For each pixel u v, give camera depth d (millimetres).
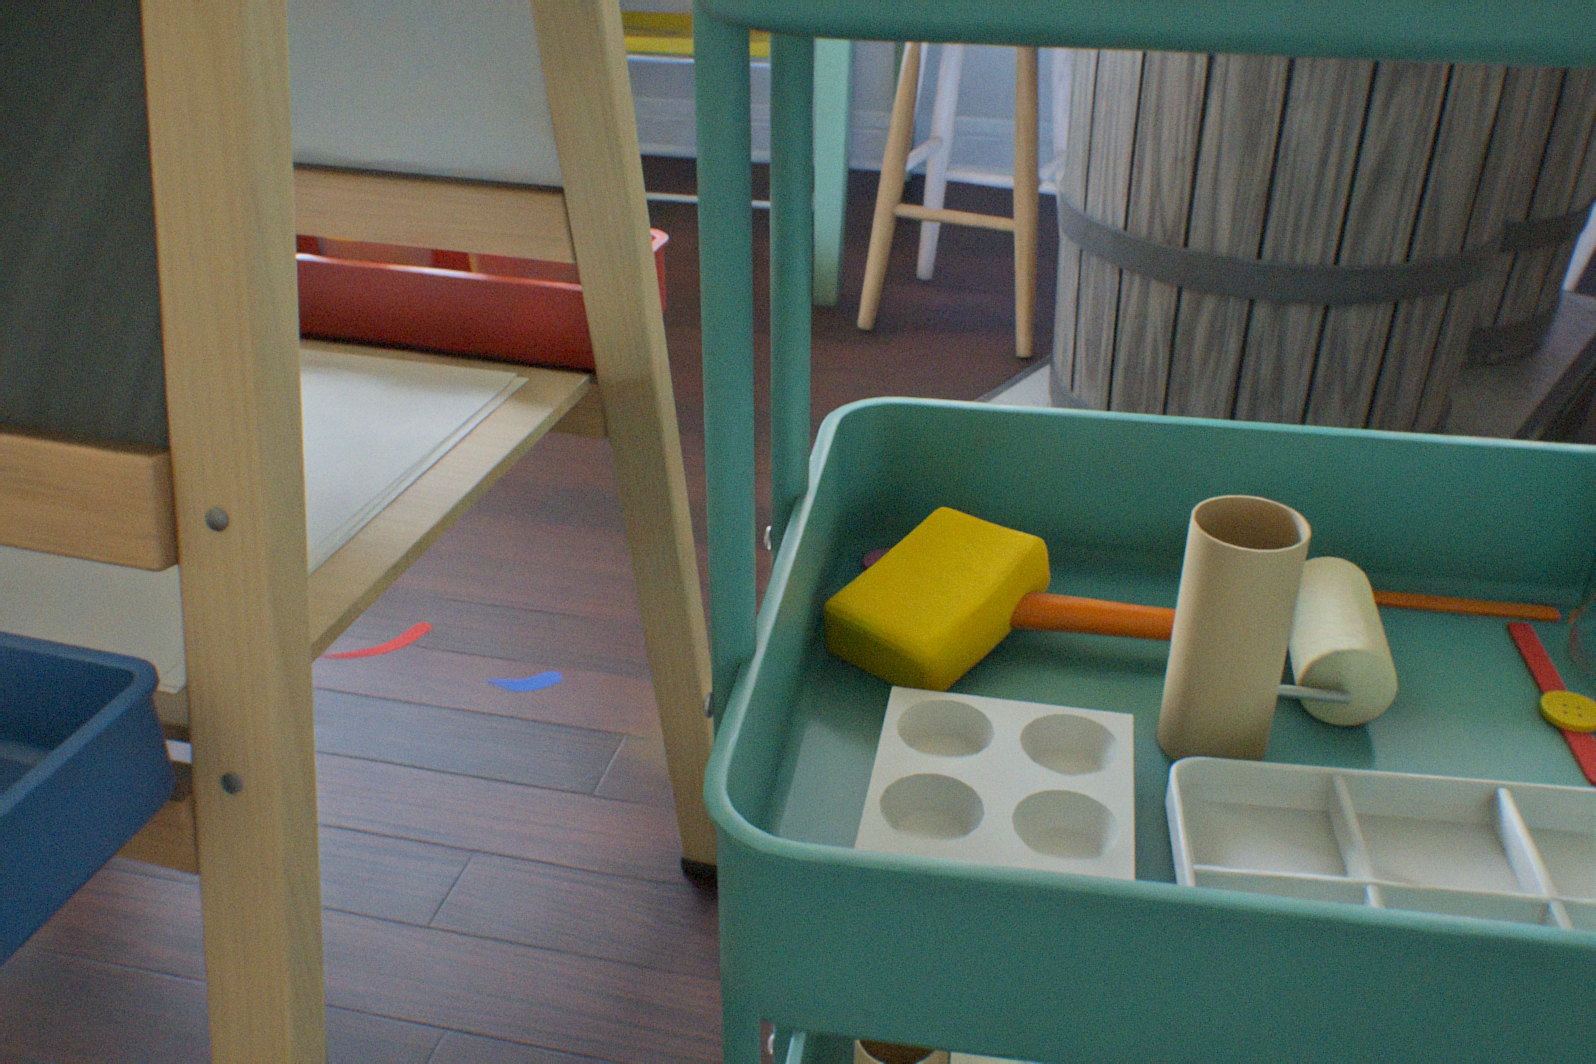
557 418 771
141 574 613
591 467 1687
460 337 840
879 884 414
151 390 468
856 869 407
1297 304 1160
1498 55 285
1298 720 589
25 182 459
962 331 2063
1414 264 1147
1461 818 532
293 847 507
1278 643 532
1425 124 1090
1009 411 670
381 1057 949
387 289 838
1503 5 279
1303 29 287
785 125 521
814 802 543
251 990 522
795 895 421
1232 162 1123
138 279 458
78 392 476
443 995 995
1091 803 525
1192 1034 424
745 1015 576
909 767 539
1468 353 1543
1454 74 1075
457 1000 991
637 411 811
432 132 738
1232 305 1176
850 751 570
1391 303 1164
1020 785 531
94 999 990
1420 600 666
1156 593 673
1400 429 1243
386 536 646
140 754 479
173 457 468
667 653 944
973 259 2333
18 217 464
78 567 618
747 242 424
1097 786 530
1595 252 2385
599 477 1665
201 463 465
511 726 1258
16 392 483
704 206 417
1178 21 290
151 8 426
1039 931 413
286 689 489
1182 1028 423
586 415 826
